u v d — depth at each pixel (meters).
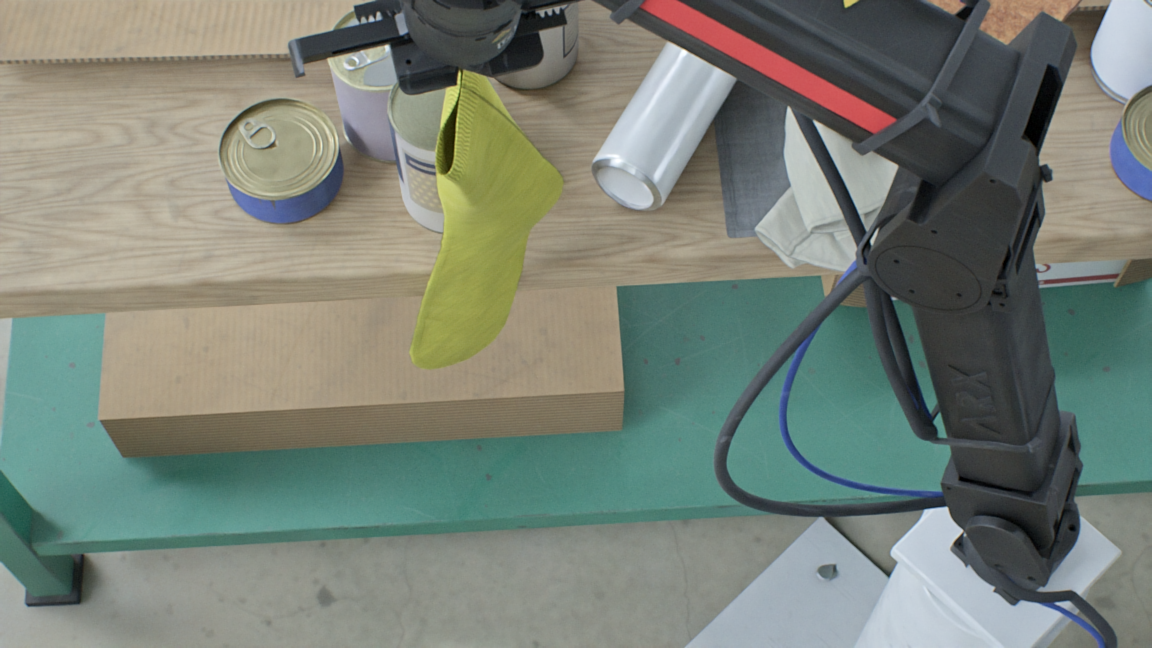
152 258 1.175
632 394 1.804
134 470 1.759
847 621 1.857
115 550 1.750
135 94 1.236
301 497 1.748
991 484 0.937
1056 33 0.685
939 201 0.693
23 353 1.819
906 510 0.968
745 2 0.654
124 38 1.235
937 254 0.715
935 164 0.689
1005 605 1.035
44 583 1.822
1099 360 1.827
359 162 1.212
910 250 0.721
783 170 1.211
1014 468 0.893
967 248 0.702
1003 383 0.820
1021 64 0.675
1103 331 1.843
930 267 0.726
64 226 1.186
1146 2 1.149
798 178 1.186
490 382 1.698
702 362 1.822
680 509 1.749
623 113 1.180
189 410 1.681
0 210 1.191
